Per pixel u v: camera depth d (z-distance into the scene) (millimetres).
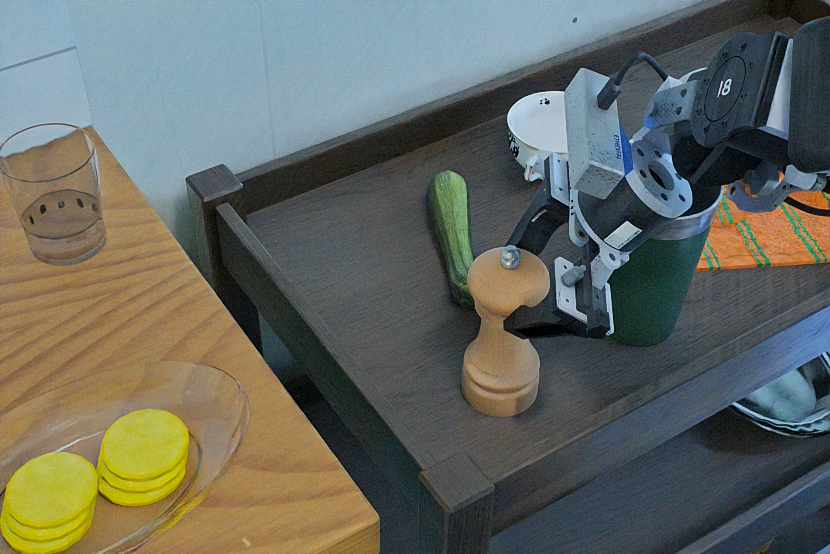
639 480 1236
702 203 912
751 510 1162
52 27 917
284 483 728
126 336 817
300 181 1090
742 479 1238
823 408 1284
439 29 1156
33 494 694
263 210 1083
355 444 1267
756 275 1026
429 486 802
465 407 916
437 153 1147
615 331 960
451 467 813
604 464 894
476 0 1160
